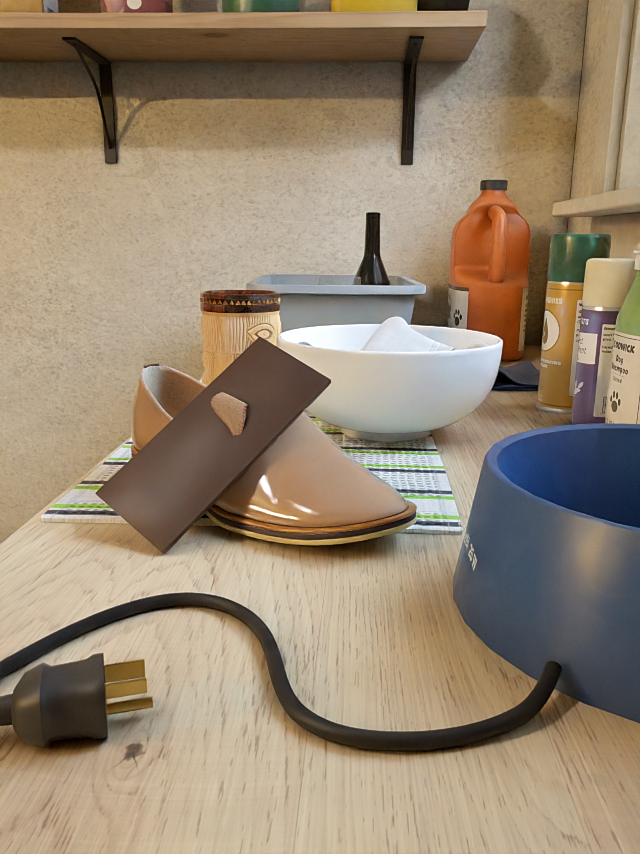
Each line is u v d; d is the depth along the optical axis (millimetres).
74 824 251
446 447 714
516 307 1207
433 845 244
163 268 1447
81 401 1522
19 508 1588
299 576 436
